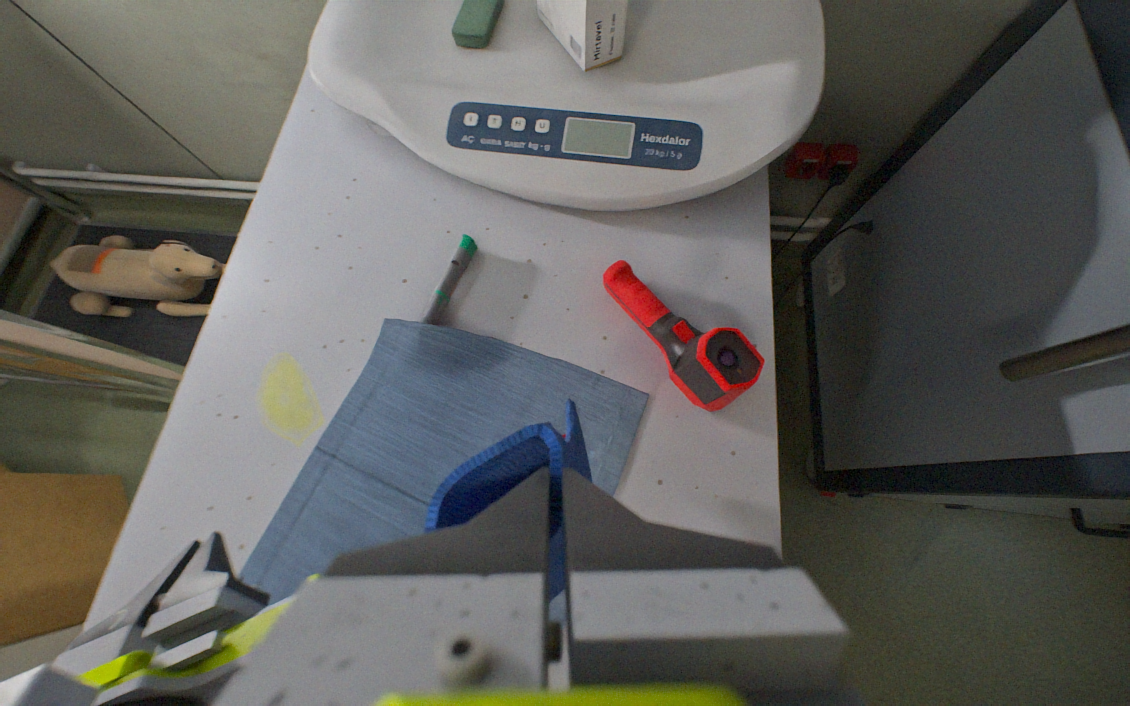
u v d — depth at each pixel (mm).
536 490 106
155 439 1330
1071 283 532
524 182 491
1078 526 686
